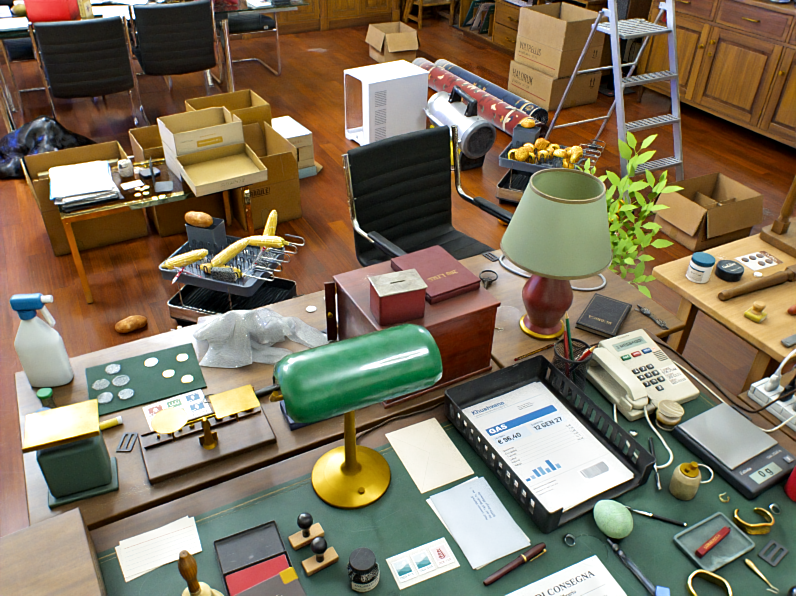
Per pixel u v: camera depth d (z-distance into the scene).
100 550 1.147
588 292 1.951
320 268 3.269
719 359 2.782
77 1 4.213
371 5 6.969
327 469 1.276
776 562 1.155
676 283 1.928
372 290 1.381
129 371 1.539
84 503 1.248
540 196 1.533
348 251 3.402
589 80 5.127
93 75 3.906
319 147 4.454
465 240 2.634
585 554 1.162
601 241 1.566
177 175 3.057
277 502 1.235
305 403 0.984
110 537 1.168
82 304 2.988
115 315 2.928
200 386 1.503
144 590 1.090
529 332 1.776
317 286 3.144
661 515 1.231
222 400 1.327
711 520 1.217
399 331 1.078
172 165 3.077
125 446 1.358
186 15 4.148
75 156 3.406
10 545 1.039
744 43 4.358
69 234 2.787
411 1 6.990
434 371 1.060
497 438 1.362
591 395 1.485
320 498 1.242
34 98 5.077
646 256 2.712
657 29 3.649
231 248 2.683
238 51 6.194
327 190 3.948
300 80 5.563
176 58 4.284
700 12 4.578
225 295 2.967
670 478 1.301
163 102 5.071
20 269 3.202
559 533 1.195
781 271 1.929
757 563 1.156
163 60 4.264
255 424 1.397
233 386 1.511
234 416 1.414
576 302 1.909
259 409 1.432
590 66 5.080
